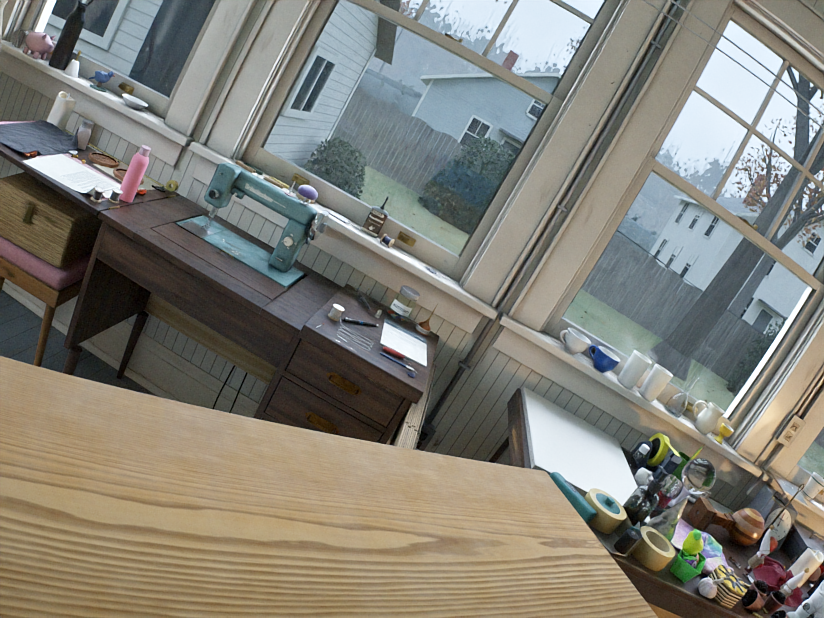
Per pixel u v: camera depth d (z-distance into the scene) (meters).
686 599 1.251
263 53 1.808
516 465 1.517
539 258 1.883
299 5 1.751
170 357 2.143
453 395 2.045
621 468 1.714
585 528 0.778
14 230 1.646
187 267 1.493
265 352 1.538
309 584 0.463
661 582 1.247
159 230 1.584
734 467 1.955
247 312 1.515
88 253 1.878
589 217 1.808
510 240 1.862
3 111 2.000
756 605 1.286
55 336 2.127
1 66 1.934
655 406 1.891
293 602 0.437
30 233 1.651
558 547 0.701
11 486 0.380
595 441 1.809
